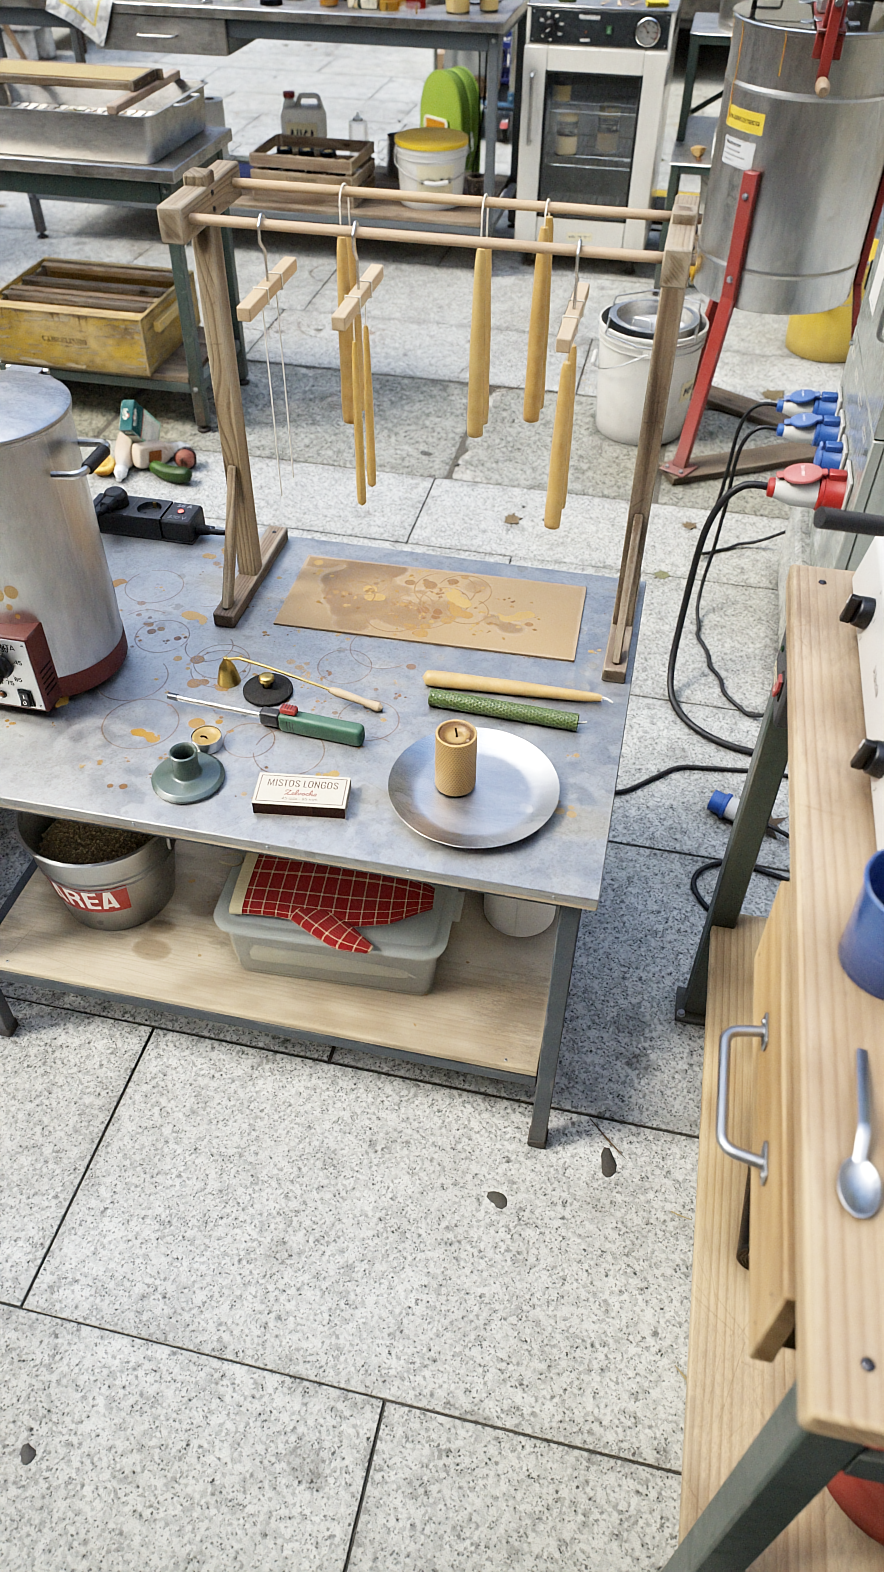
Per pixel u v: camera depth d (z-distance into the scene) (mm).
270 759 1378
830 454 2241
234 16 3859
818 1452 712
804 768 1025
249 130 5853
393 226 4255
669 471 3126
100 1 3916
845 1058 801
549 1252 1549
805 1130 760
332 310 4052
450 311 4054
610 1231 1571
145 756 1380
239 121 5987
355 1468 1355
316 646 1549
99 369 3251
